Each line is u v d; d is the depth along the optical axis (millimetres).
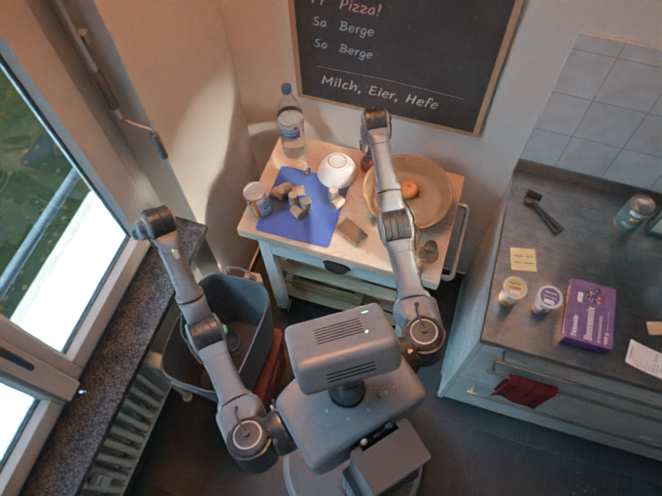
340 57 1559
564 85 1399
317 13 1445
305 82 1697
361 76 1599
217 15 1550
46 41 1077
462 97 1547
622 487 2093
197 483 2132
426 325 1190
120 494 1804
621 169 1595
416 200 1774
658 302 1508
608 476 2114
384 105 1677
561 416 1923
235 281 1804
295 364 869
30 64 1053
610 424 1831
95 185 1401
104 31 1109
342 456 1122
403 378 1098
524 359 1552
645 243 1600
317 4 1419
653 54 1240
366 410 1069
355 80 1621
